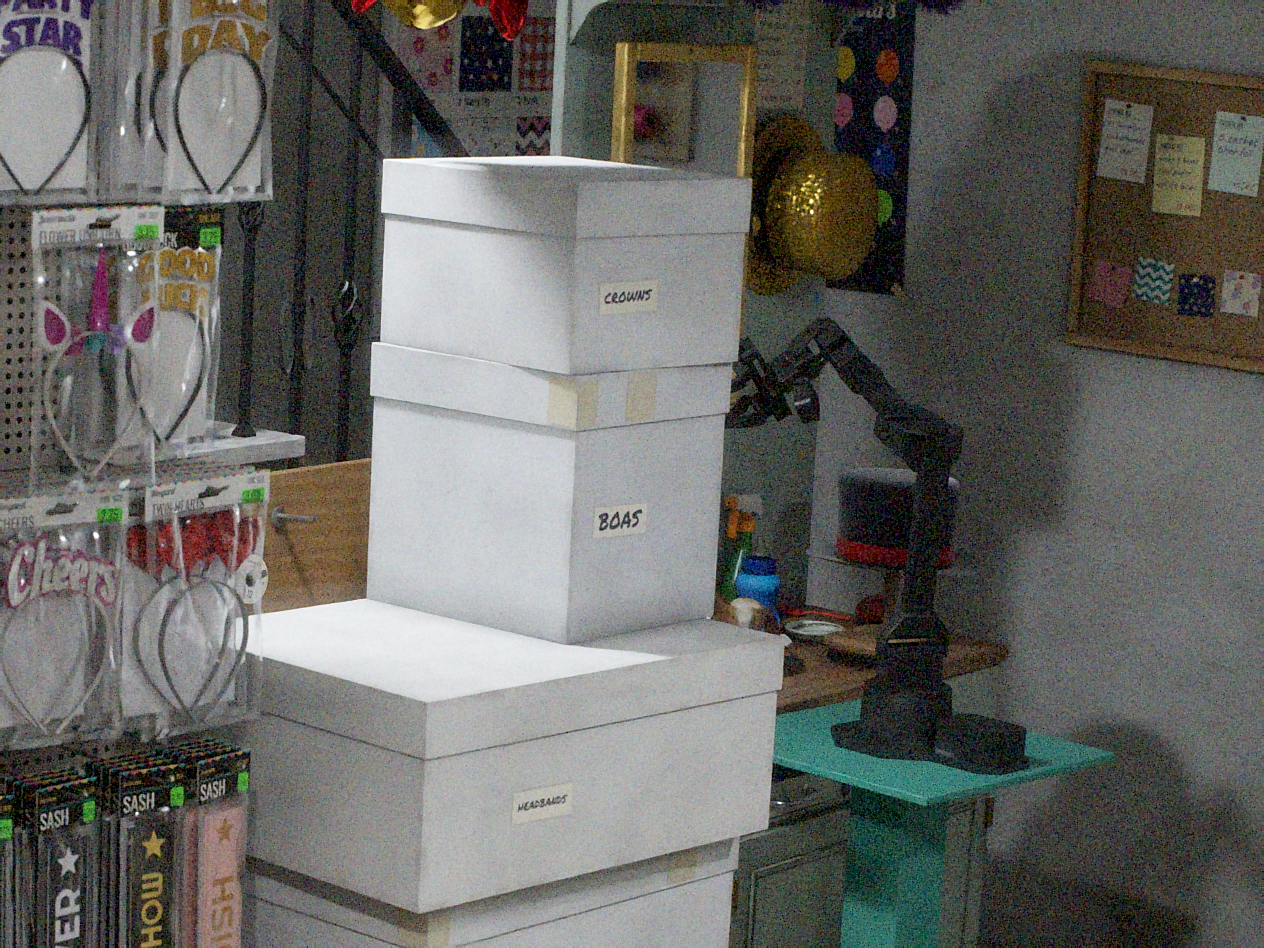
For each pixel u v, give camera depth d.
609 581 3.520
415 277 3.570
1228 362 5.779
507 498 3.513
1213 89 5.725
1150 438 5.925
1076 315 5.972
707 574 3.644
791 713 4.773
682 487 3.583
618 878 3.521
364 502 4.684
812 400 4.718
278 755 3.380
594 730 3.387
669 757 3.479
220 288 5.799
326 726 3.316
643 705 3.429
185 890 3.299
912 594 4.556
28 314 3.276
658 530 3.566
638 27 4.937
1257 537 5.809
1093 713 6.089
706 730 3.513
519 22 3.494
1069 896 6.178
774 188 5.184
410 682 3.283
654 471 3.542
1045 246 6.012
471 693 3.247
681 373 3.541
